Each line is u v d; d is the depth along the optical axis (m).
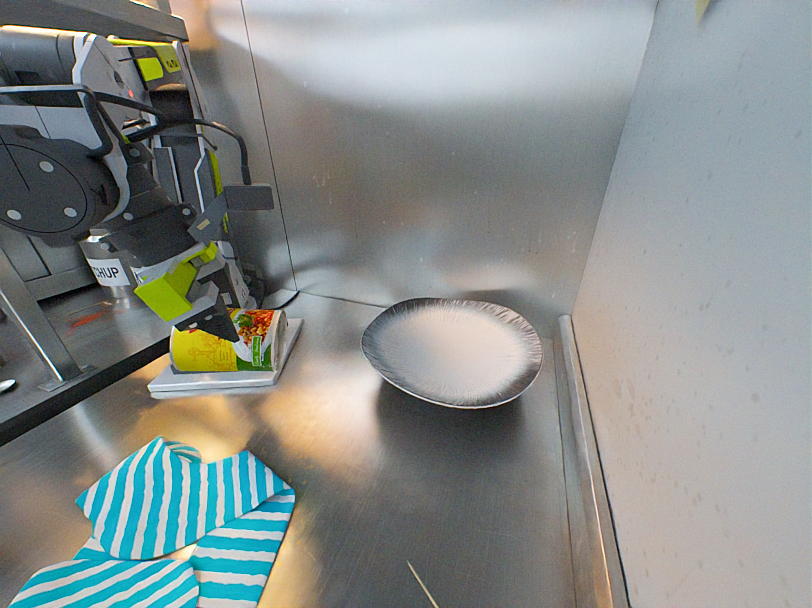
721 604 0.139
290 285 0.787
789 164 0.142
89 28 0.504
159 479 0.336
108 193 0.214
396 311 0.557
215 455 0.372
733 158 0.182
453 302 0.600
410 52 0.478
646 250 0.284
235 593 0.256
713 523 0.152
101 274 0.716
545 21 0.410
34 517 0.309
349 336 0.604
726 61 0.206
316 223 0.677
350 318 0.666
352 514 0.314
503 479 0.348
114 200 0.228
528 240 0.538
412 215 0.592
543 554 0.284
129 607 0.247
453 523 0.307
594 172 0.462
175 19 0.540
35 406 0.441
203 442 0.388
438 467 0.360
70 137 0.211
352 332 0.618
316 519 0.309
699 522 0.161
